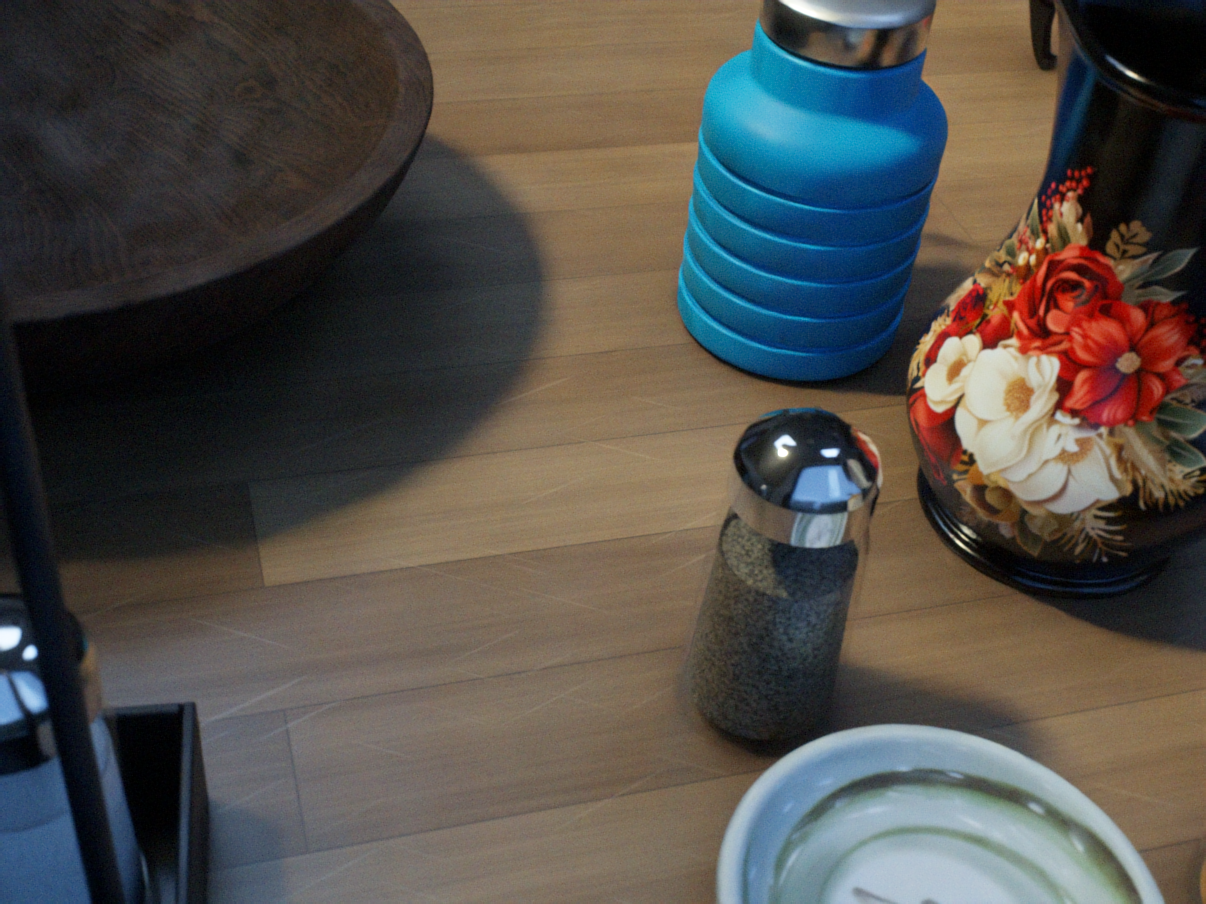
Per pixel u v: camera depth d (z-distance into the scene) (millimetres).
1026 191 601
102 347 391
